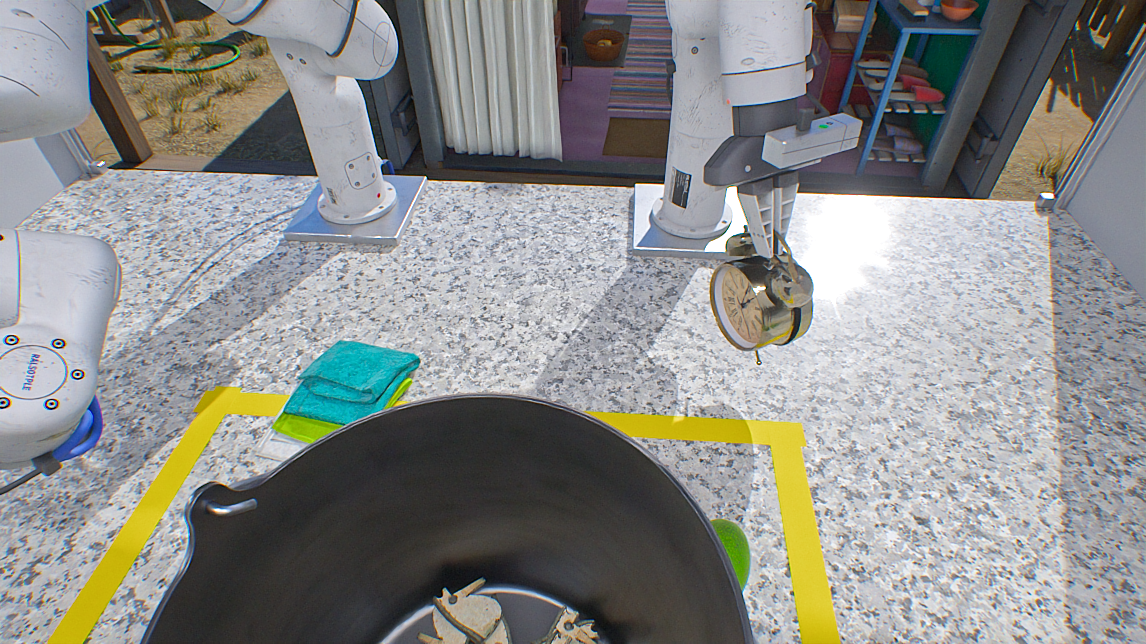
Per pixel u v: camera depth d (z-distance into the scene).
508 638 0.545
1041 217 1.014
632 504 0.457
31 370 0.409
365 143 0.959
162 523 0.648
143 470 0.696
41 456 0.475
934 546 0.616
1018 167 2.875
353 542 0.497
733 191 1.057
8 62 0.441
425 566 0.556
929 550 0.613
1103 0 3.910
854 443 0.705
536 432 0.479
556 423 0.467
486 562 0.573
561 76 3.496
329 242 0.999
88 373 0.432
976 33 2.376
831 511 0.645
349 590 0.511
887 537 0.623
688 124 0.864
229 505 0.402
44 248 0.437
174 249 0.993
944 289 0.891
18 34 0.449
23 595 0.597
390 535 0.518
